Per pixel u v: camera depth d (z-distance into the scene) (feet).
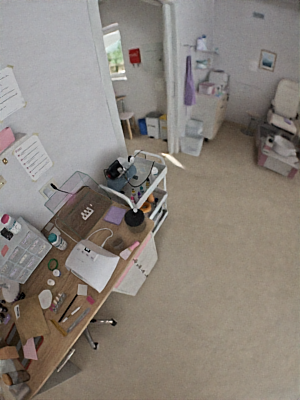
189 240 4.871
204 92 6.176
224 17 4.138
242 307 3.364
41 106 1.689
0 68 0.803
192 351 2.793
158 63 5.363
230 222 5.126
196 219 5.327
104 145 3.354
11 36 0.605
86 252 1.912
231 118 9.632
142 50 5.047
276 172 6.564
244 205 5.508
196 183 6.369
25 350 1.114
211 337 2.980
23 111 1.471
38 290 1.831
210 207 5.586
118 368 2.530
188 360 2.632
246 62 5.958
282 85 5.357
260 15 2.937
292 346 2.116
